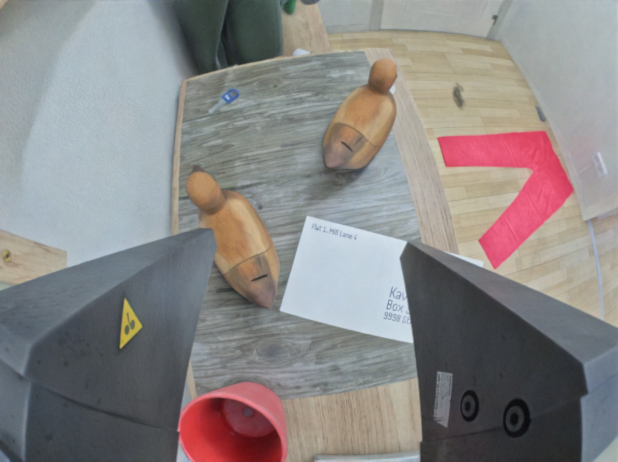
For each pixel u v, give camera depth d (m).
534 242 1.216
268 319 0.324
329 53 0.416
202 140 0.387
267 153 0.375
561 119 1.252
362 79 0.398
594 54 0.723
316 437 0.285
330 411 0.293
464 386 0.056
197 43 0.429
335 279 0.329
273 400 0.260
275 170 0.368
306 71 0.407
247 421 0.287
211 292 0.335
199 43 0.426
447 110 1.424
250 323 0.324
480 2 1.251
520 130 1.378
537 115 1.402
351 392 0.298
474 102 1.434
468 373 0.056
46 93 0.146
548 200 1.259
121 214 0.269
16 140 0.119
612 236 1.162
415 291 0.098
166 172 0.391
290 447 0.283
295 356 0.312
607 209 0.971
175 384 0.071
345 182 0.358
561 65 1.062
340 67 0.406
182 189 0.370
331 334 0.316
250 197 0.361
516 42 1.412
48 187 0.160
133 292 0.052
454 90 1.459
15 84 0.105
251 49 0.485
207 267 0.105
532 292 0.054
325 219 0.349
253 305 0.329
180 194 0.369
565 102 1.160
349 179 0.359
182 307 0.080
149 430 0.051
